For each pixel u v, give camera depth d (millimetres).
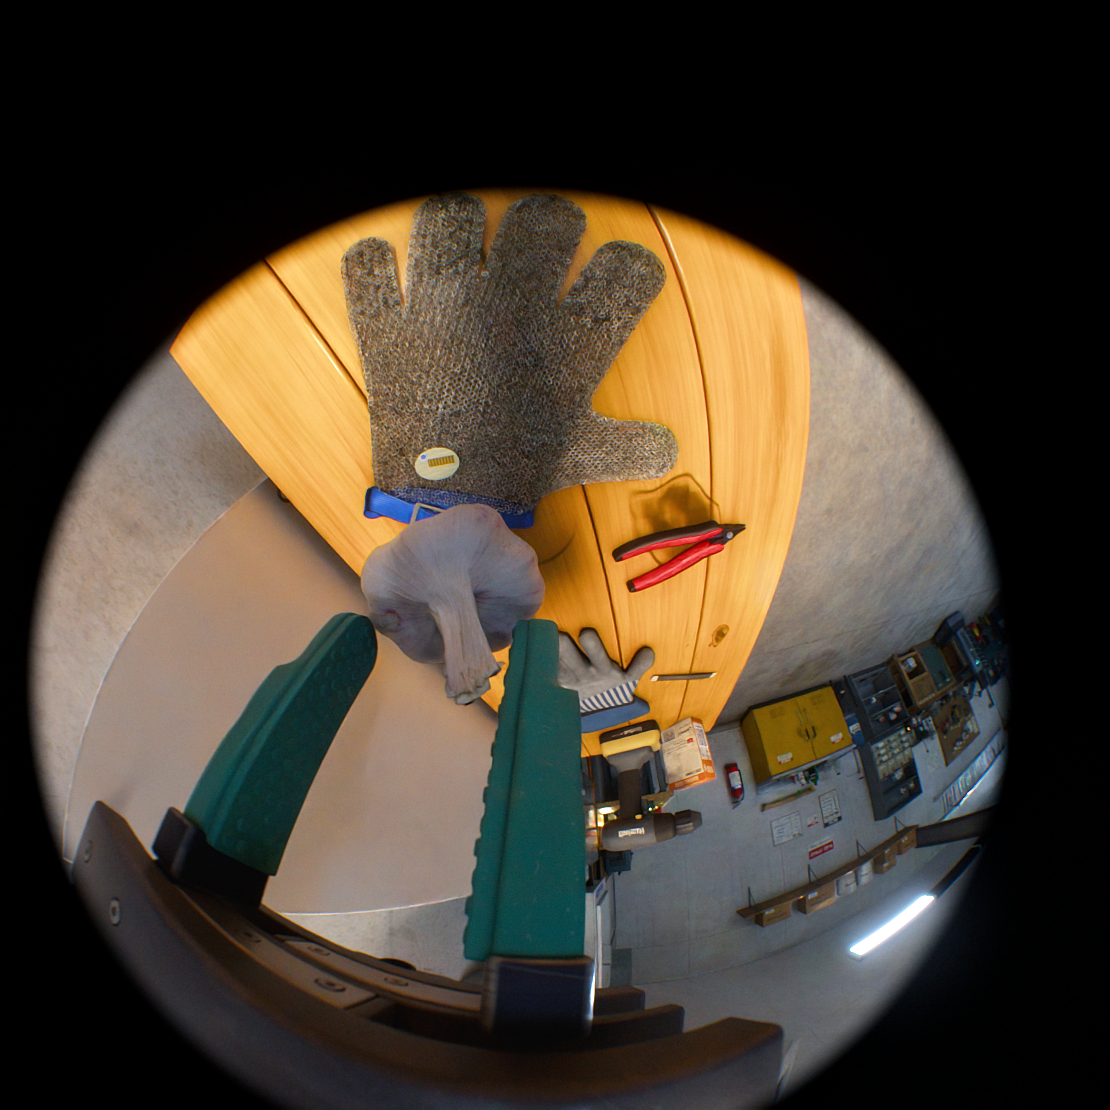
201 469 111
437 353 85
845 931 926
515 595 82
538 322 72
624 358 88
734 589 237
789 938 1421
